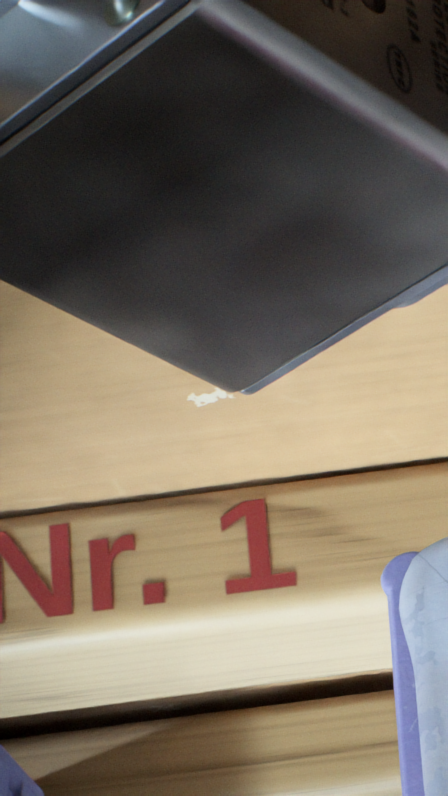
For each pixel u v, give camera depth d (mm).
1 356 300
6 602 327
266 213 233
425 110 228
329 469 335
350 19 223
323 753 387
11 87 218
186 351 252
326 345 255
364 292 247
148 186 227
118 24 209
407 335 307
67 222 230
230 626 326
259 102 218
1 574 329
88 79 213
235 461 330
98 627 325
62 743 390
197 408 316
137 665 332
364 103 221
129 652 328
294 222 235
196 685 340
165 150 222
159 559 328
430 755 166
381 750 386
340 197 232
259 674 339
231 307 246
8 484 328
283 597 325
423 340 308
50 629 325
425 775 166
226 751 388
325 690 399
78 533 331
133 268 238
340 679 396
